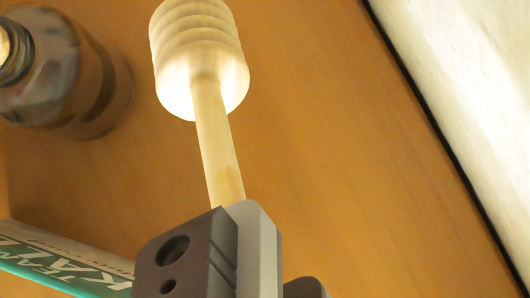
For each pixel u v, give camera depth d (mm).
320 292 154
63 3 349
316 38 336
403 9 260
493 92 193
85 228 343
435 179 327
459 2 178
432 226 326
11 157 348
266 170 335
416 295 325
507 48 158
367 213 329
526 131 180
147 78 343
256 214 145
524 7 133
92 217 343
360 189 330
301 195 333
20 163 348
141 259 140
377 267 328
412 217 327
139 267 139
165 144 341
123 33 345
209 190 170
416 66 302
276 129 336
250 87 338
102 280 270
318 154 333
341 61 334
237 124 337
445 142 339
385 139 330
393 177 329
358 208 330
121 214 341
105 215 342
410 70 326
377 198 329
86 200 343
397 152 329
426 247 326
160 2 344
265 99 337
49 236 330
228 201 164
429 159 328
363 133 331
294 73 336
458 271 324
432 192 327
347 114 332
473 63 198
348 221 330
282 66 337
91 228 342
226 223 142
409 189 328
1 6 353
